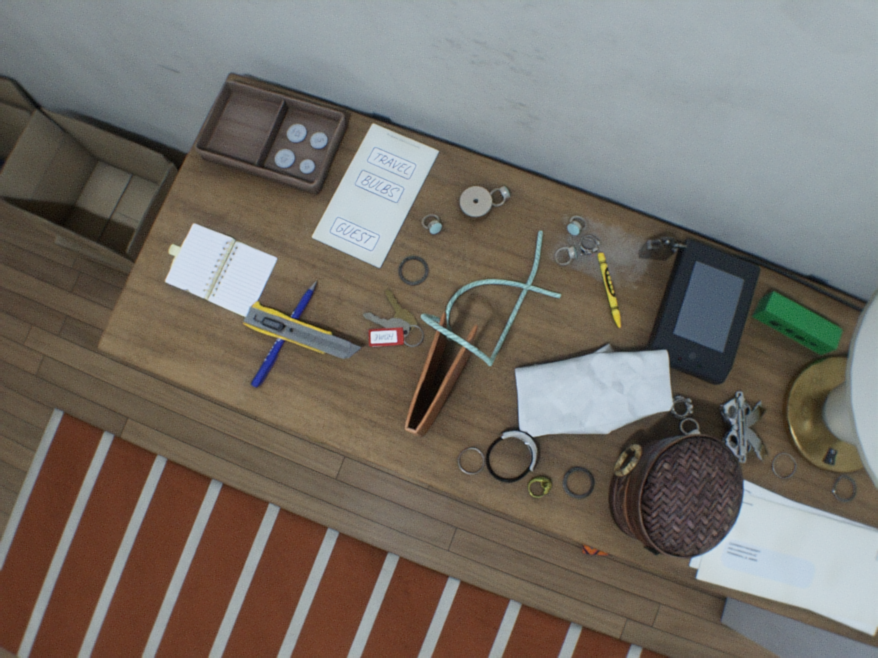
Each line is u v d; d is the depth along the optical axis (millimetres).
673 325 707
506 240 760
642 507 585
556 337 740
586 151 728
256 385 727
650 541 582
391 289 751
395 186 769
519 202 768
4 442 1520
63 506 1490
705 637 1434
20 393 1541
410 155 776
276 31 719
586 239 759
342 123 761
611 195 806
